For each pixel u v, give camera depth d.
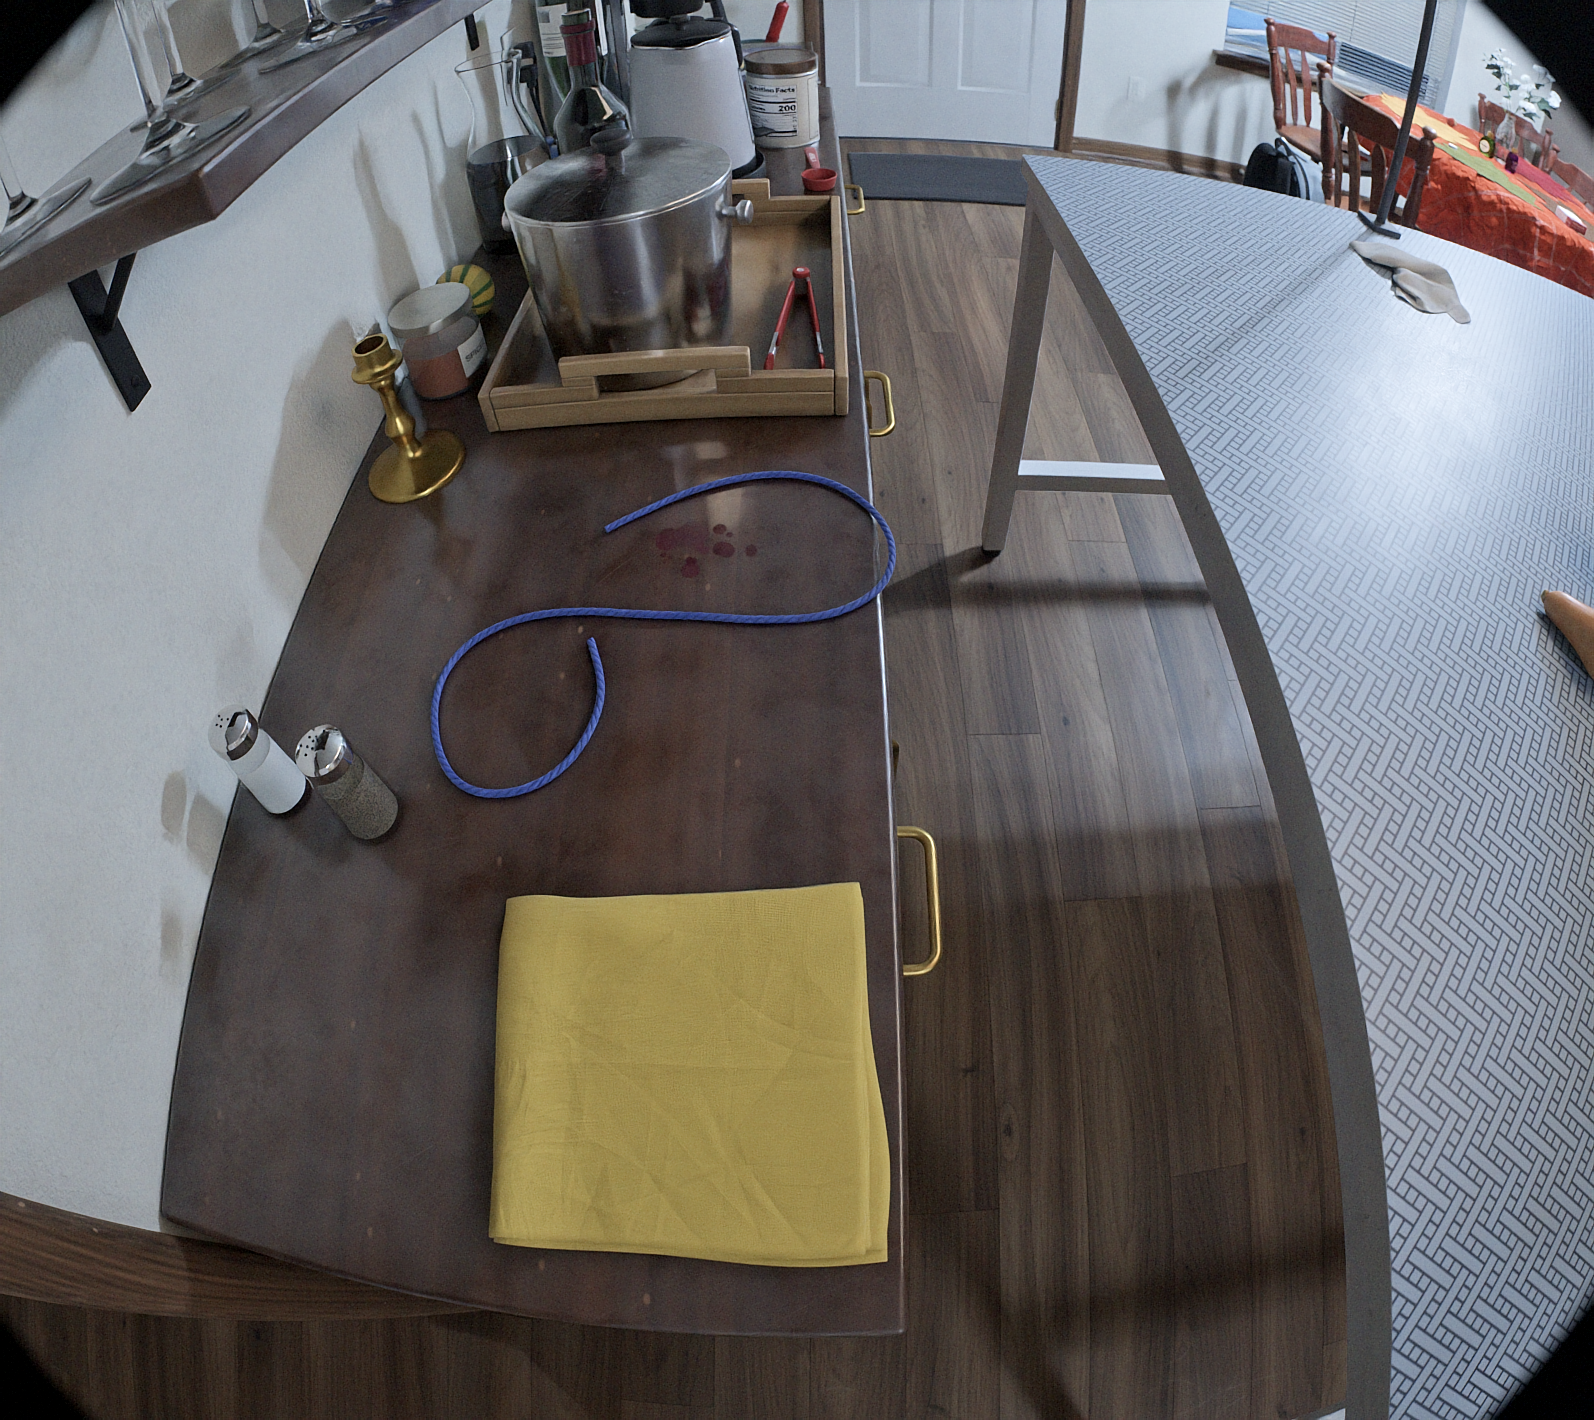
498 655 0.587
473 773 0.538
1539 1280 0.314
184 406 0.457
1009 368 1.393
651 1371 0.989
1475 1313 0.317
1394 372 0.801
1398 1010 0.440
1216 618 1.657
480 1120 0.422
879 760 0.533
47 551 0.345
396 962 0.471
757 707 0.556
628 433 0.706
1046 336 2.192
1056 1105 1.187
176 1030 0.442
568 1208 0.391
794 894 0.486
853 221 2.587
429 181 0.779
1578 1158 0.355
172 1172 0.390
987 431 1.968
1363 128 1.569
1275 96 2.276
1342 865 0.497
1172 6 2.346
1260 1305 0.969
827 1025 0.443
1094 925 1.337
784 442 0.690
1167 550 1.757
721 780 0.530
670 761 0.538
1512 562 0.641
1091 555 1.752
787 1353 1.004
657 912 0.479
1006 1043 1.245
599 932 0.469
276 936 0.479
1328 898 0.502
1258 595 0.619
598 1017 0.450
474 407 0.743
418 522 0.664
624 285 0.629
